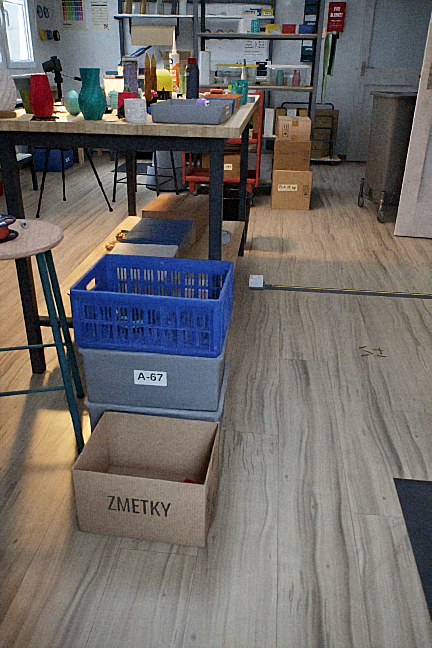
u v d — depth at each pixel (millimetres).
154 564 1263
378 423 1772
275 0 5942
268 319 2470
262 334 2333
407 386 1978
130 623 1130
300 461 1597
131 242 2299
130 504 1278
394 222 4014
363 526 1377
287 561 1277
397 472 1561
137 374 1476
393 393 1935
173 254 2143
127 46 6309
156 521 1290
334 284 2873
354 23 5954
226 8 6028
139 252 2155
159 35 6006
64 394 1891
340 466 1580
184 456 1495
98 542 1317
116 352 1439
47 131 1567
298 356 2165
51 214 4044
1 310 2505
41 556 1277
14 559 1268
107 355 1458
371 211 4299
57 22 6280
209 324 1365
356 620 1145
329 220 4032
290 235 3667
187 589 1205
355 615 1155
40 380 1970
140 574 1237
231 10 6031
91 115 1590
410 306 2631
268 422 1766
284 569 1257
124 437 1497
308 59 6157
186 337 1496
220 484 1504
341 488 1499
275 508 1427
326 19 5967
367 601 1186
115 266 1650
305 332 2358
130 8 6023
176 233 2395
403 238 3651
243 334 2330
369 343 2276
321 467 1575
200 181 4271
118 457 1531
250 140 4090
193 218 2684
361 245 3495
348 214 4201
